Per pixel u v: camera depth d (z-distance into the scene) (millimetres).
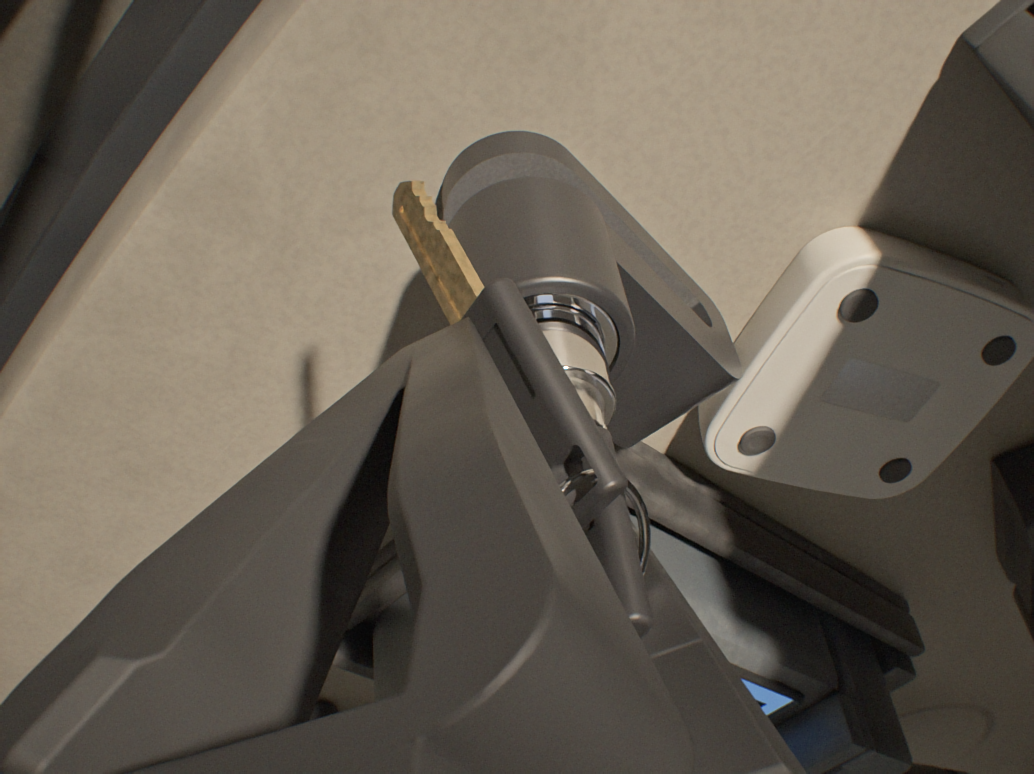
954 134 190
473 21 165
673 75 176
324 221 189
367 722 54
